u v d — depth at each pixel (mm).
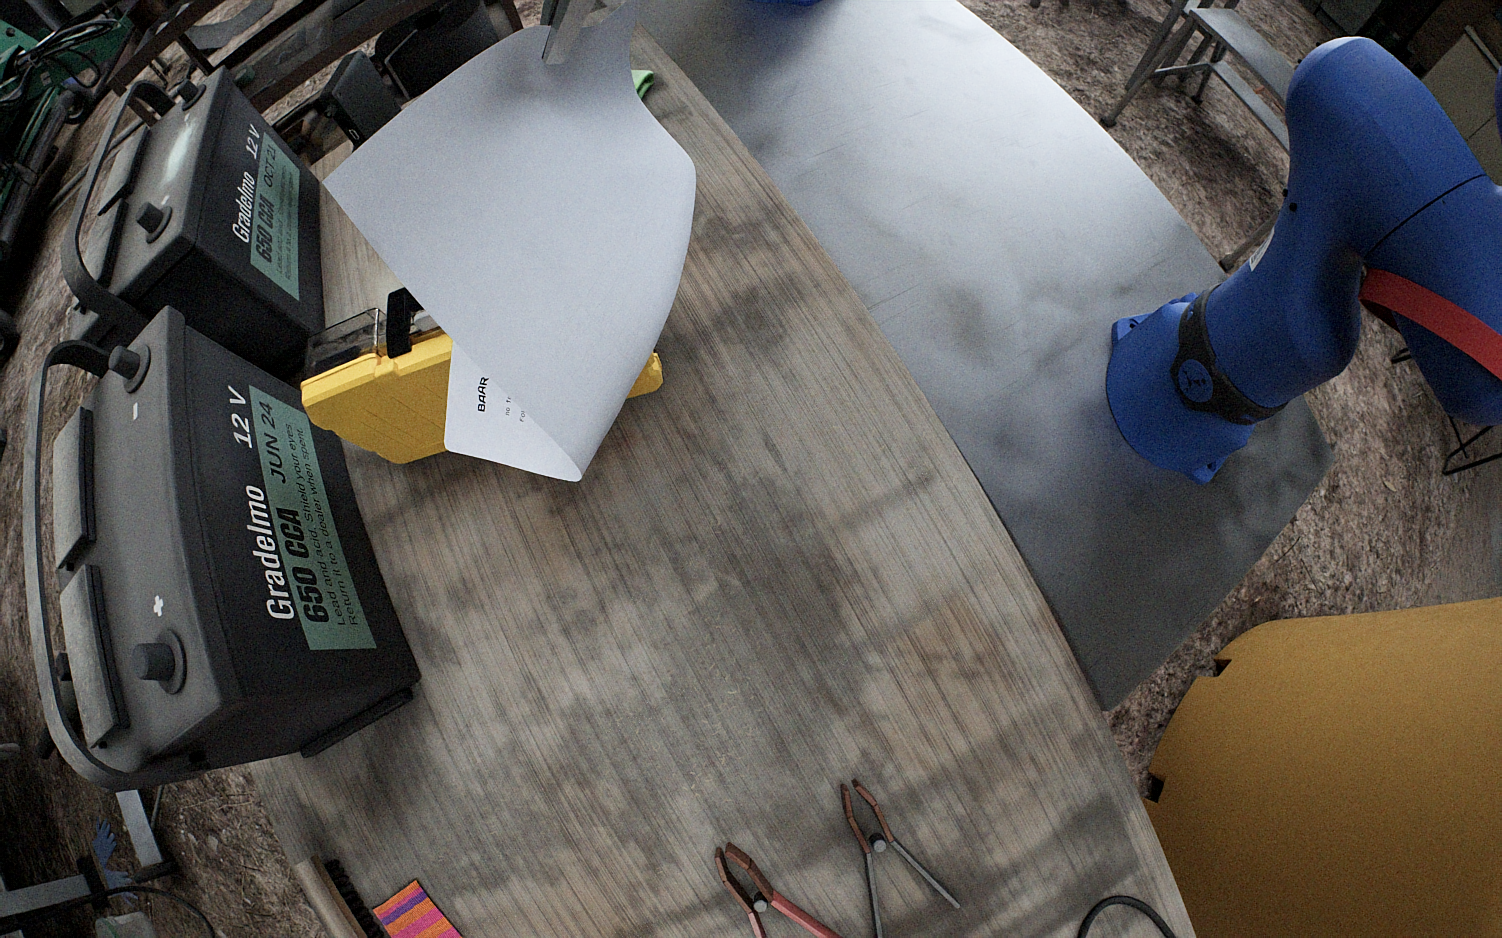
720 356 424
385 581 385
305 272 421
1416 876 290
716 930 325
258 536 260
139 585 185
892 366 421
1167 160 1424
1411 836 332
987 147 565
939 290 517
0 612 1056
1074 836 334
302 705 252
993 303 514
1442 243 142
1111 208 547
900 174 552
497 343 201
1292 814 571
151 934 787
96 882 813
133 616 181
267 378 331
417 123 148
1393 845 354
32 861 767
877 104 579
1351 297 249
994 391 492
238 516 249
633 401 416
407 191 153
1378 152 160
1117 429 483
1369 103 153
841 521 394
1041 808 342
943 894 314
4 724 925
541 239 211
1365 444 1189
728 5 635
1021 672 367
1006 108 583
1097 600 447
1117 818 336
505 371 206
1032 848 335
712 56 604
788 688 368
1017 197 547
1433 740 377
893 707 364
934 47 611
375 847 333
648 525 395
